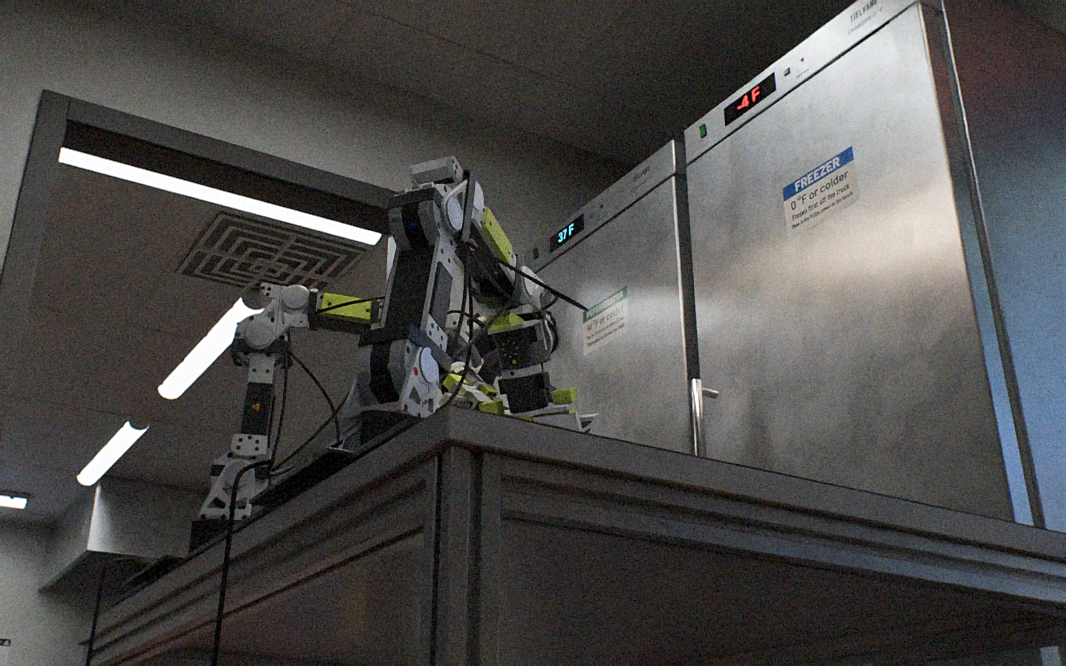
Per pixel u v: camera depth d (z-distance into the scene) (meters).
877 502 1.123
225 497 1.708
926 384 1.913
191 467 6.897
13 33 2.833
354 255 4.305
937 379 1.896
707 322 2.465
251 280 4.486
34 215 2.672
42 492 7.461
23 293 2.592
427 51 3.195
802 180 2.301
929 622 1.588
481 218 1.546
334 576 1.168
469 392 1.751
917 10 2.132
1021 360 1.871
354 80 3.308
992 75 2.163
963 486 1.805
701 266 2.529
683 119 3.474
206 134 2.997
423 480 0.951
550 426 0.961
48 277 4.552
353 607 1.583
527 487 0.950
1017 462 1.771
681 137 3.563
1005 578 1.191
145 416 6.061
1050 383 1.887
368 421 1.234
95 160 3.623
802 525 1.075
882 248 2.070
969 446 1.812
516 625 1.694
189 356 5.170
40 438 6.431
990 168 2.040
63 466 6.920
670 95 3.363
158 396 5.779
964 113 2.067
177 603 1.503
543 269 3.156
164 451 6.615
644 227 2.764
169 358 5.311
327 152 3.166
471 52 3.189
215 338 4.915
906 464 1.912
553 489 0.963
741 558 1.062
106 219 4.111
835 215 2.196
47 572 7.888
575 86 3.329
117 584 8.340
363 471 1.038
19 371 5.494
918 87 2.084
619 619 1.631
